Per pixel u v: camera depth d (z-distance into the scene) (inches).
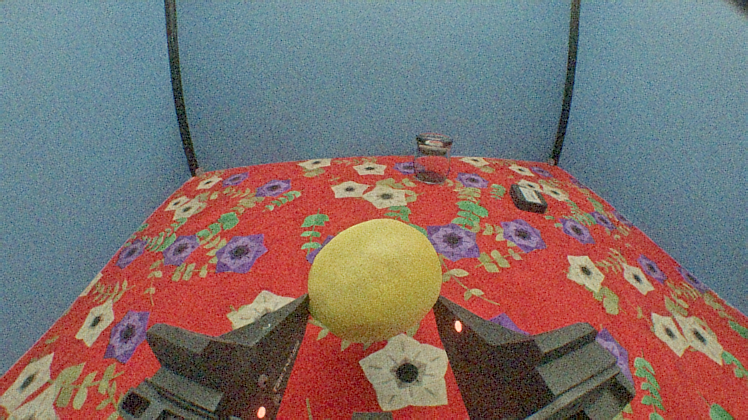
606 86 11.47
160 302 6.38
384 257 3.47
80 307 4.45
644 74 7.27
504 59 15.52
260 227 11.37
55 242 3.97
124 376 3.24
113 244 8.04
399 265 3.44
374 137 19.44
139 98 9.33
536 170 19.45
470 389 2.67
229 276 8.32
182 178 16.73
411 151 20.46
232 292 7.63
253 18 11.91
